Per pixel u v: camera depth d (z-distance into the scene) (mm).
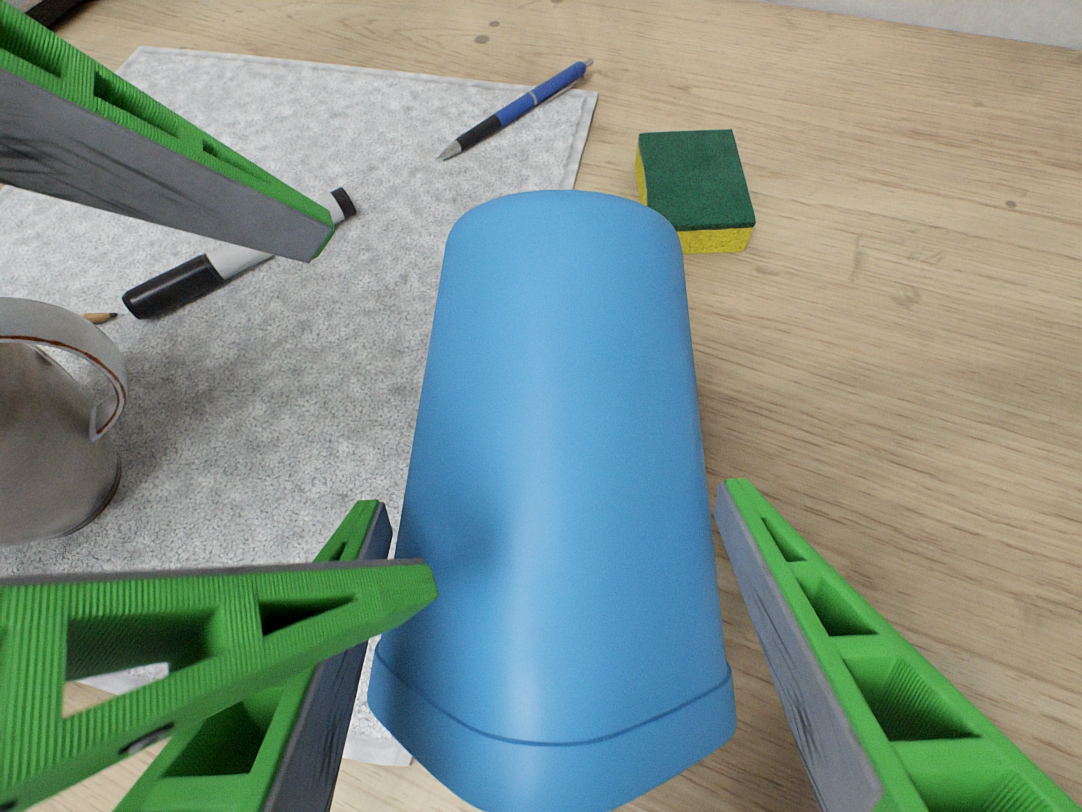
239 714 70
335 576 55
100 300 323
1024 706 210
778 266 316
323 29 458
